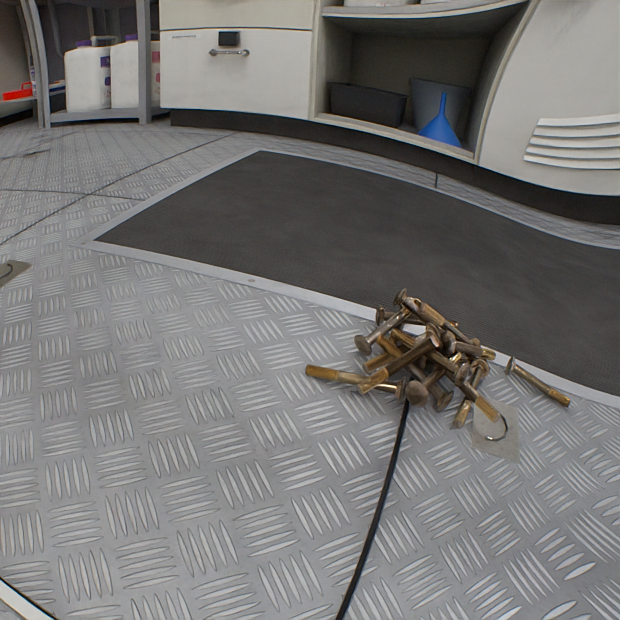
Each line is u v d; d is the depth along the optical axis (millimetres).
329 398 415
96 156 1125
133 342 475
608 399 409
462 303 555
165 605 266
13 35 1898
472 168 1090
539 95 855
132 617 257
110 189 871
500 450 359
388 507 324
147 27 1264
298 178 934
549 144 892
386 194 896
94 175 965
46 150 1278
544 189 1006
